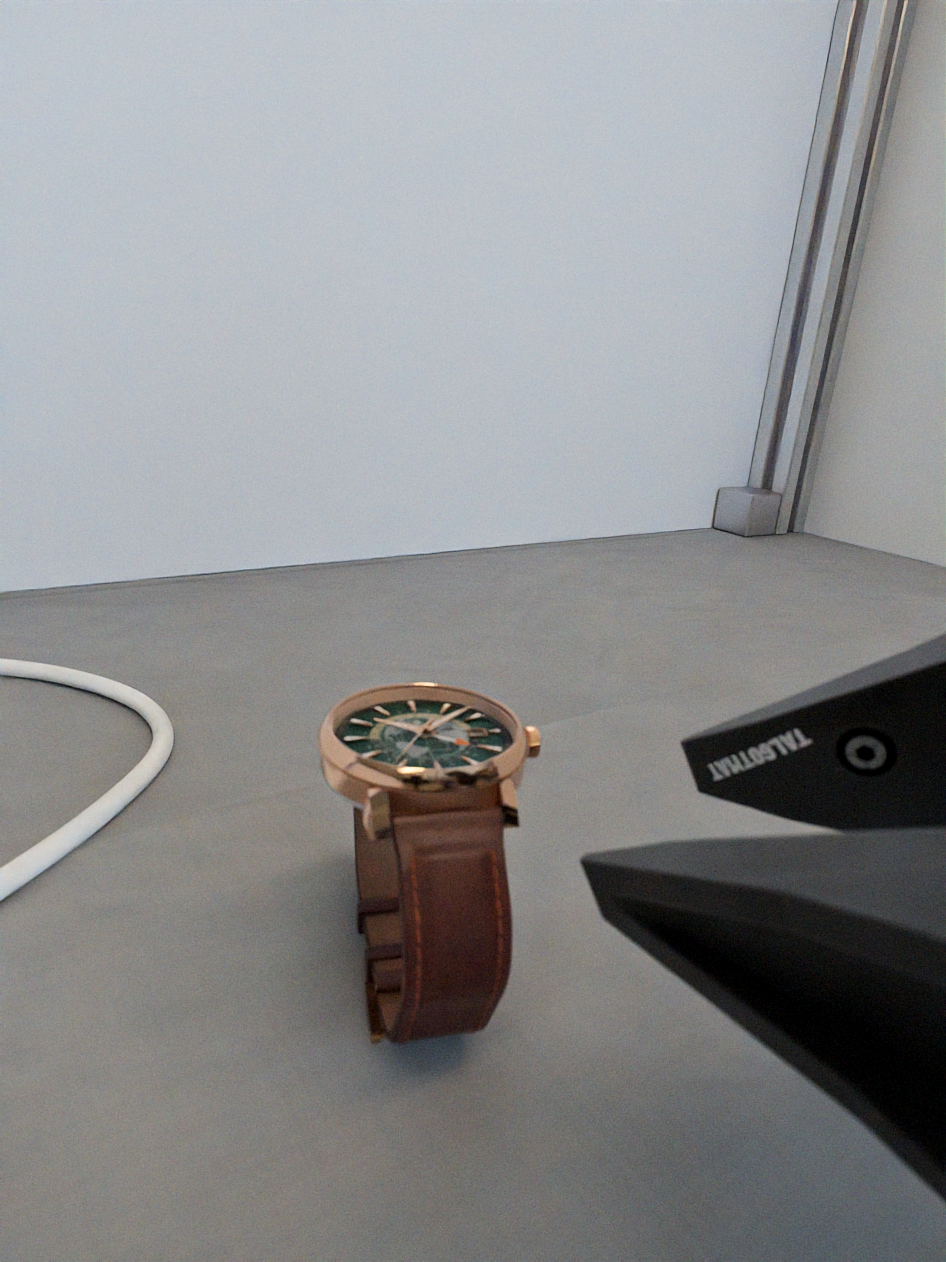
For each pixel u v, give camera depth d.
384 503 0.501
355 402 0.468
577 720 0.304
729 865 0.089
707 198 0.570
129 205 0.372
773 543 0.649
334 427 0.466
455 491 0.529
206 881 0.199
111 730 0.270
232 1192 0.128
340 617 0.397
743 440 0.680
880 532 0.649
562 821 0.237
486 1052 0.157
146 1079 0.146
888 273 0.615
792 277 0.639
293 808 0.233
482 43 0.442
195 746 0.264
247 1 0.373
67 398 0.384
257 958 0.176
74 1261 0.116
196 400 0.417
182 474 0.426
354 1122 0.141
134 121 0.363
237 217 0.400
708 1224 0.128
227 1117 0.140
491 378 0.516
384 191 0.438
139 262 0.382
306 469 0.464
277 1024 0.160
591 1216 0.128
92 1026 0.156
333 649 0.356
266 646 0.353
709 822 0.242
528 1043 0.160
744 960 0.097
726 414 0.657
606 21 0.481
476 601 0.439
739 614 0.452
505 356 0.517
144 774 0.235
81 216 0.363
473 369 0.506
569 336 0.541
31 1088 0.142
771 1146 0.142
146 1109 0.140
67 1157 0.131
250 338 0.423
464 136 0.454
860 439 0.652
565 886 0.208
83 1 0.339
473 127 0.455
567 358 0.546
